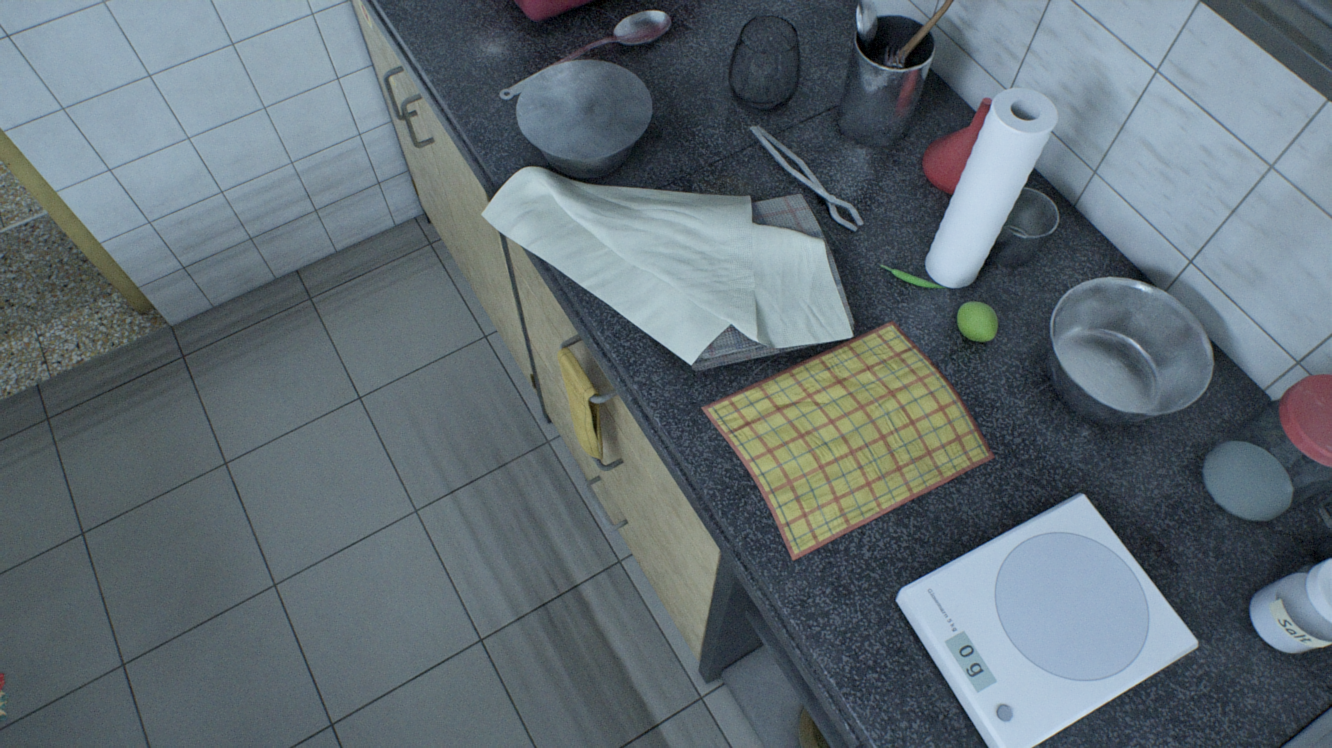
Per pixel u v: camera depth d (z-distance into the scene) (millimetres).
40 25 1398
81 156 1601
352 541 1786
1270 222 882
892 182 1119
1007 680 804
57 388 1952
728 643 1426
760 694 1589
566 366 1172
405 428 1902
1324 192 821
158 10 1476
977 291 1042
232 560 1768
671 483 1131
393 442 1887
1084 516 876
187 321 2031
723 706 1637
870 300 1037
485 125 1167
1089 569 851
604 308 1033
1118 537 903
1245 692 831
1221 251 946
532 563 1764
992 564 854
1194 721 820
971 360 999
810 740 1477
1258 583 880
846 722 851
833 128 1162
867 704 829
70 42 1441
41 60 1439
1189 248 980
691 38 1241
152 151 1667
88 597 1735
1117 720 821
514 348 1824
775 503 921
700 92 1193
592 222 1066
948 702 829
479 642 1692
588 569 1758
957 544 900
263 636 1699
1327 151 801
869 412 969
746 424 963
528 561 1766
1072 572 850
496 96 1191
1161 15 882
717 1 1277
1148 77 927
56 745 1608
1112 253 1067
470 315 2034
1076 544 863
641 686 1654
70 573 1757
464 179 1432
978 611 833
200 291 1991
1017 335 1014
